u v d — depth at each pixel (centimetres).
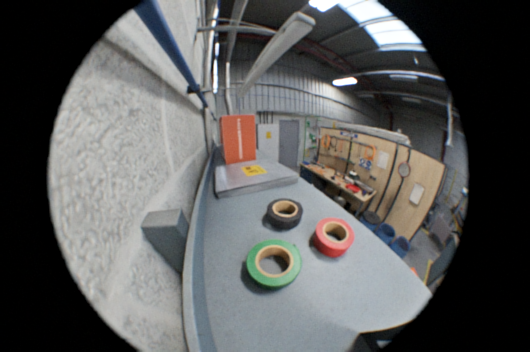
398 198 108.7
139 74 6.5
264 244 12.3
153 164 14.2
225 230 16.5
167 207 17.1
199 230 13.5
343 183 195.8
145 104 10.3
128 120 7.4
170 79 16.5
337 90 457.7
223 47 262.2
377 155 148.1
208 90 57.7
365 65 235.5
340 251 10.3
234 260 12.0
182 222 11.1
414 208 73.1
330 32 139.4
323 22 104.1
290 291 8.1
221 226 17.2
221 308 6.4
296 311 5.9
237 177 29.2
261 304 7.1
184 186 28.2
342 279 7.9
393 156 114.7
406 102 282.2
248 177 29.0
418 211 63.8
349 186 183.0
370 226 125.6
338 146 241.7
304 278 9.3
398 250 64.8
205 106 59.3
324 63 361.2
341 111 516.9
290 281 8.0
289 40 28.7
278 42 31.8
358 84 462.0
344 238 12.1
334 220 14.5
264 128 406.8
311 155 550.3
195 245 10.5
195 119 46.7
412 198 78.4
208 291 7.9
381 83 299.7
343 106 507.8
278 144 478.0
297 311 5.9
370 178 167.6
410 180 84.4
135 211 8.6
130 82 5.5
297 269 9.1
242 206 21.9
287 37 26.6
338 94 469.2
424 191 55.4
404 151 90.9
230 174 31.2
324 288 7.6
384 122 631.5
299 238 14.7
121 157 7.0
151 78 9.6
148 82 9.3
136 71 5.6
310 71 387.7
